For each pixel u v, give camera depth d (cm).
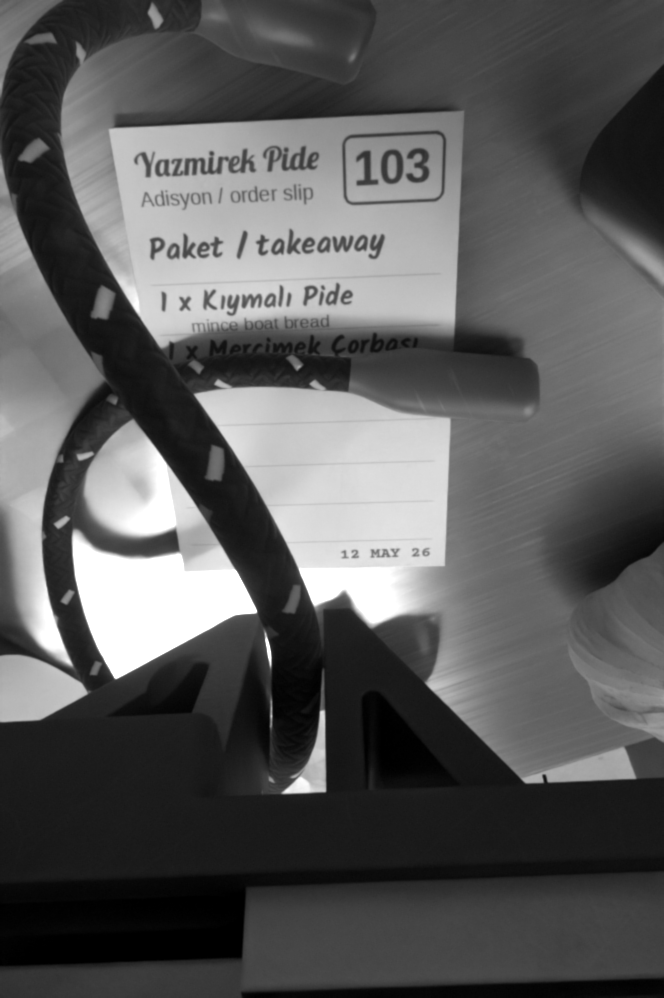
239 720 9.7
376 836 7.0
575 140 16.5
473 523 21.5
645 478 20.6
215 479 9.9
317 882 6.9
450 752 10.4
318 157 16.5
